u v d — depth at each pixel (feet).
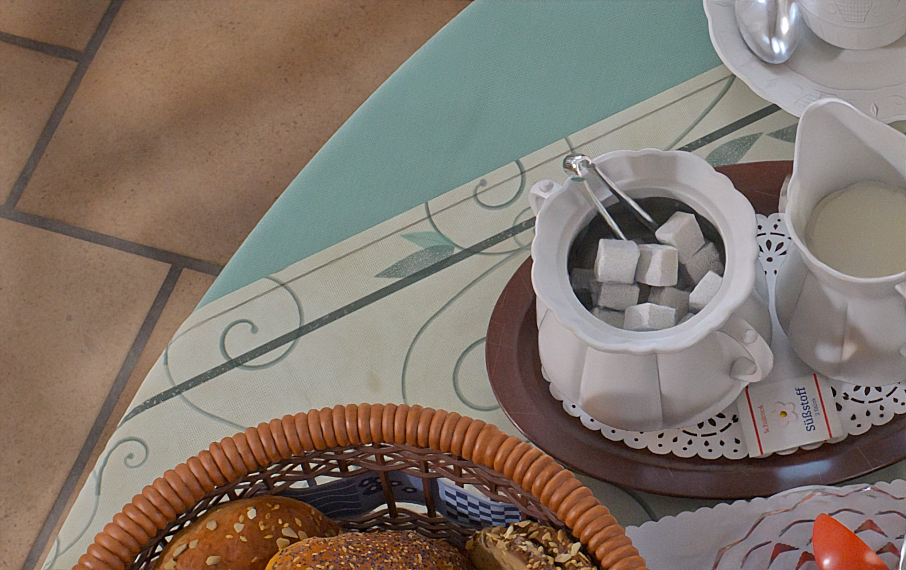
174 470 3.378
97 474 3.688
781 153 3.912
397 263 3.833
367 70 6.866
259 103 6.822
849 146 3.578
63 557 3.625
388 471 3.463
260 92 6.839
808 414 3.676
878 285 3.463
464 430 3.384
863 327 3.571
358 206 3.885
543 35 4.025
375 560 3.318
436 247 3.845
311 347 3.770
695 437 3.672
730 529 3.543
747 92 3.964
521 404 3.673
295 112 6.807
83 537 3.637
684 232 3.601
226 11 6.962
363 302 3.803
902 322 3.580
